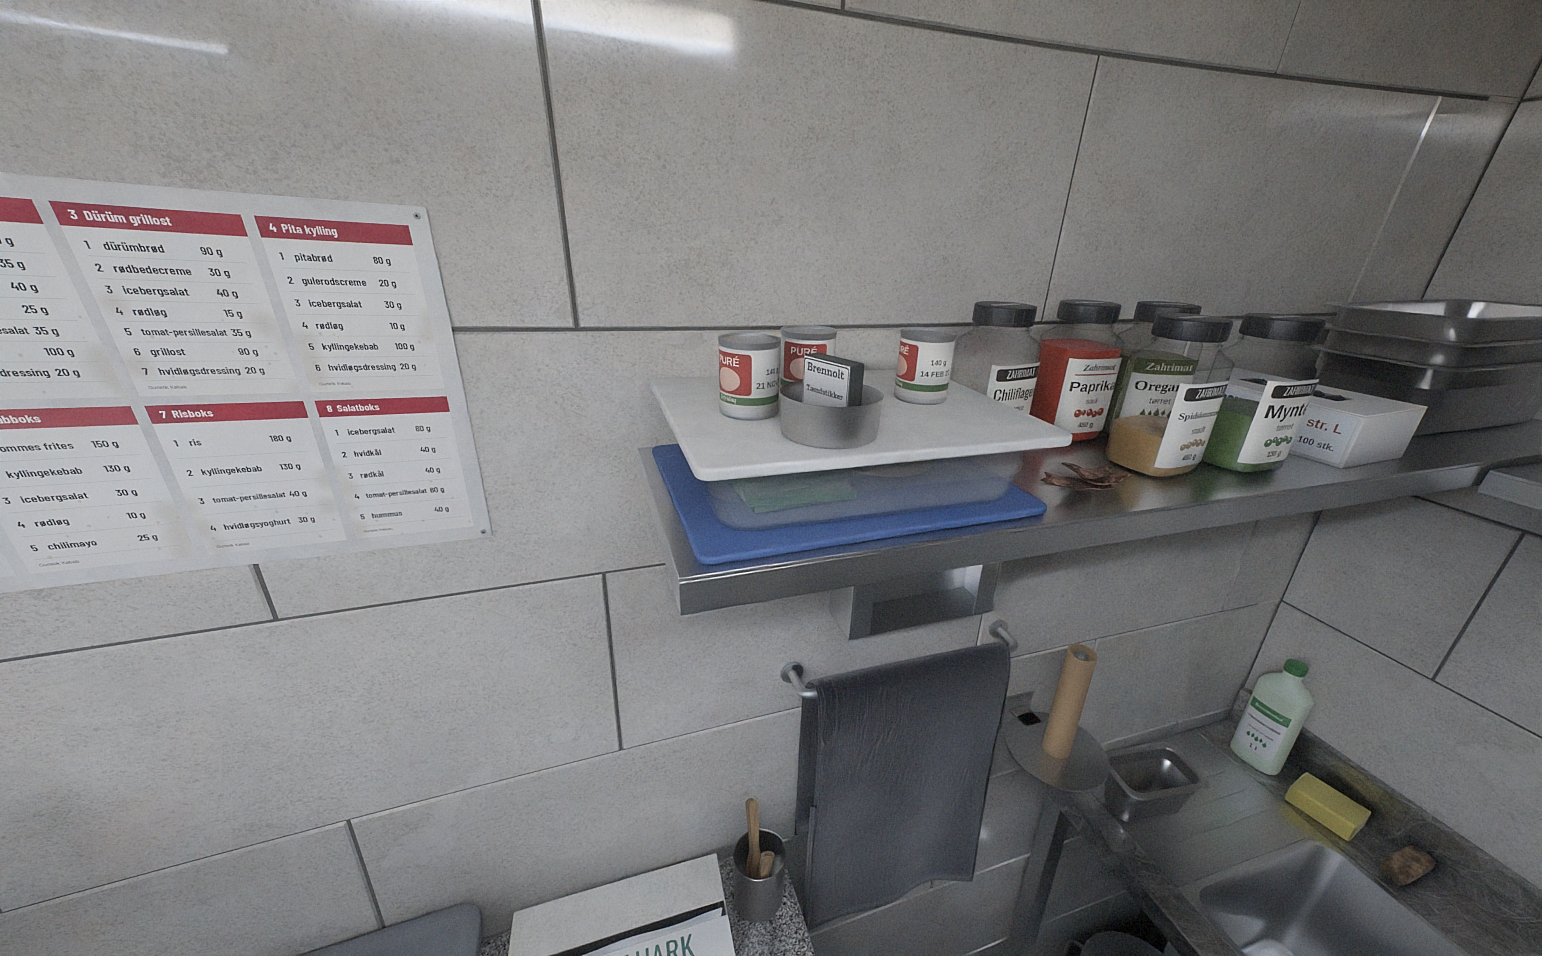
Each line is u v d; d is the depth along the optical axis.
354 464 0.612
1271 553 1.247
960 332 0.793
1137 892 1.081
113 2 0.456
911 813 1.021
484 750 0.799
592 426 0.679
